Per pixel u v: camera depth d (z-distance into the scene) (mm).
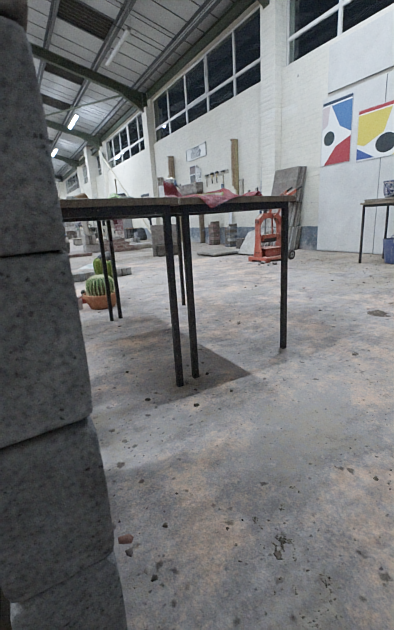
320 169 5404
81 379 387
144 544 694
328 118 5096
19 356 347
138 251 7609
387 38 4173
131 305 2695
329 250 5542
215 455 940
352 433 998
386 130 4384
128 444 1009
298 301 2521
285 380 1339
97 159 17790
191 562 652
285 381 1331
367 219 4856
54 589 427
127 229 14027
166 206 1149
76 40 8626
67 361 374
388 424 1030
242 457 926
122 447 997
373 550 653
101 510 434
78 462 403
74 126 15151
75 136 16572
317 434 1003
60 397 379
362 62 4498
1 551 376
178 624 553
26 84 300
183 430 1060
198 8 6826
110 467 918
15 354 344
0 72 289
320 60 5075
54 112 13171
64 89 11574
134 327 2127
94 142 15588
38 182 321
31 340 350
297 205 5849
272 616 556
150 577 629
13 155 306
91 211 1028
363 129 4651
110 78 9915
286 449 947
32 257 337
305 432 1015
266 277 3560
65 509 407
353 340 1707
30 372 356
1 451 366
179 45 7848
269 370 1432
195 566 644
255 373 1413
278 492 803
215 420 1102
